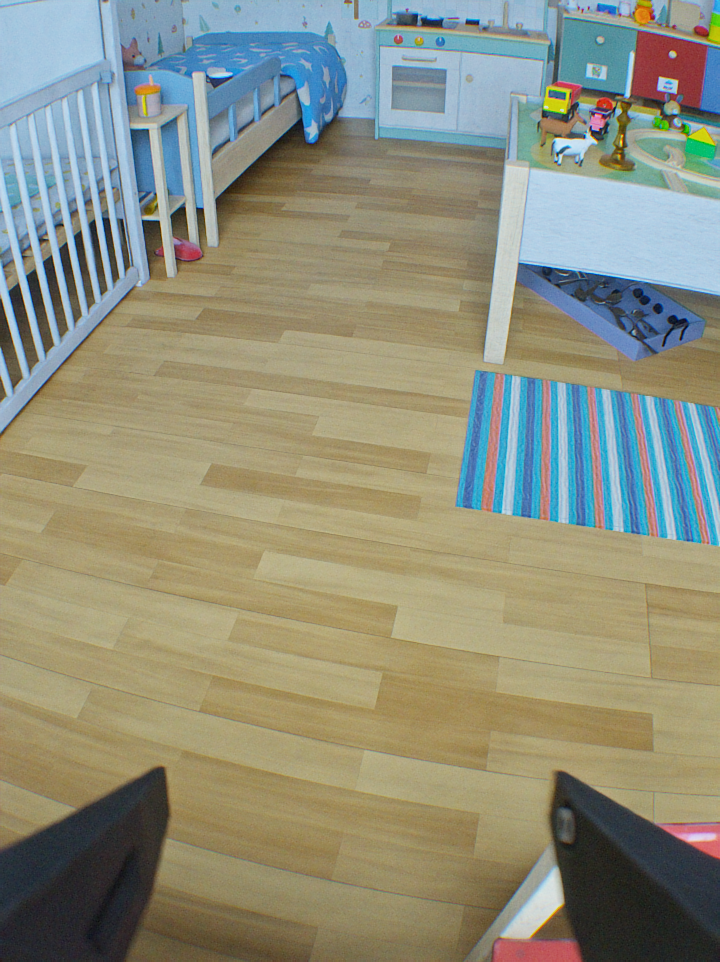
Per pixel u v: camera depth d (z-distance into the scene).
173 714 1.032
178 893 0.823
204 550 1.284
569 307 1.899
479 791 0.928
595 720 1.001
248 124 2.447
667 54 2.521
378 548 1.282
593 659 1.085
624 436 1.500
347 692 1.060
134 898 0.096
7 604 1.187
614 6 2.809
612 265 1.500
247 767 0.967
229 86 2.131
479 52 2.820
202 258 2.203
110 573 1.243
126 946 0.092
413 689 1.060
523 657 1.096
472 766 0.958
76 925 0.079
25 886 0.072
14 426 1.571
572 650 1.101
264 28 3.303
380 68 2.974
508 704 1.033
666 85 2.605
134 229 1.967
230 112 2.200
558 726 0.999
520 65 2.808
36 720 1.016
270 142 2.602
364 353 1.767
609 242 1.470
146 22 3.008
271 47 3.211
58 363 1.709
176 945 0.767
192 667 1.096
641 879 0.075
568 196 1.435
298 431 1.538
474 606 1.177
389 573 1.237
